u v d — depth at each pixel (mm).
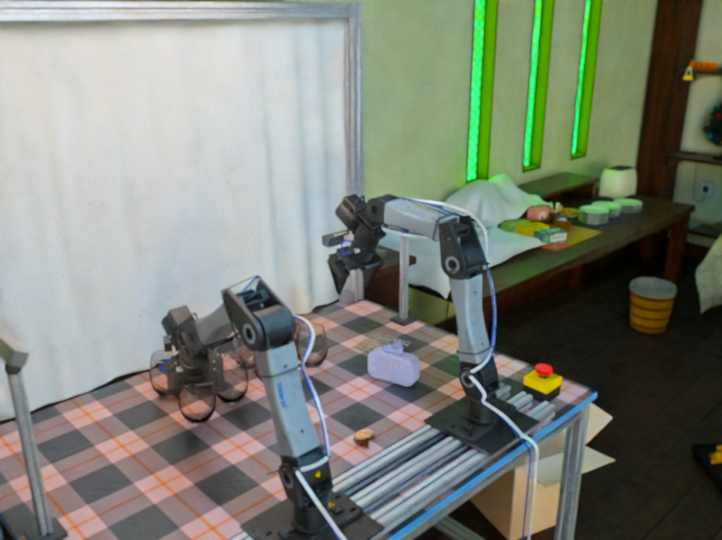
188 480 1463
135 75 1698
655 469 2915
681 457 2993
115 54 1662
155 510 1375
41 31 1537
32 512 1371
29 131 1561
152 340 1926
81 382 1793
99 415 1702
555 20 4036
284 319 1217
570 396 1776
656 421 3257
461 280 1510
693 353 3903
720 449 2914
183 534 1311
